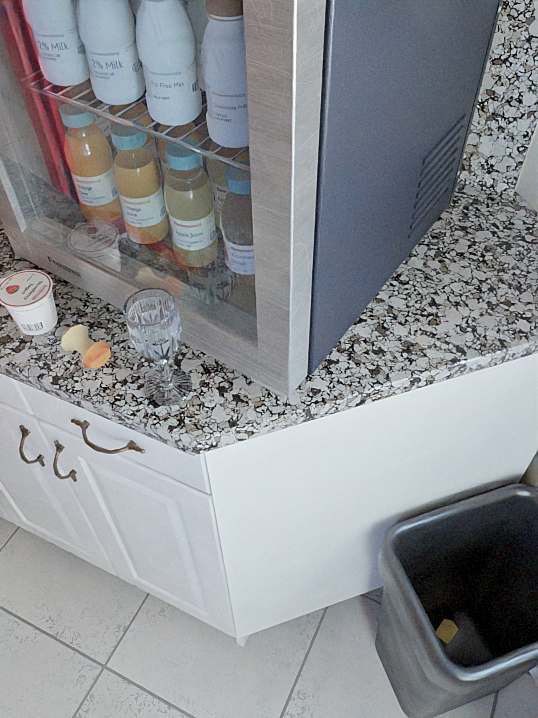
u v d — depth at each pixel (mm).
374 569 1293
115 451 827
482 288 872
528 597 1218
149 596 1509
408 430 898
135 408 747
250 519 939
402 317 838
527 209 986
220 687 1378
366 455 912
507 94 906
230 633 1313
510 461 1108
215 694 1369
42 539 1608
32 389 865
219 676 1392
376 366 783
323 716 1339
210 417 737
